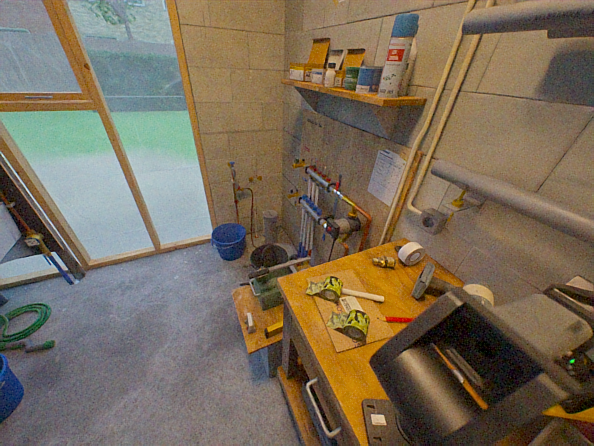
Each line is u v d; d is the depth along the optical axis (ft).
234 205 6.776
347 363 1.745
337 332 1.926
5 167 4.134
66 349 4.400
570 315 0.844
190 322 4.962
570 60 1.526
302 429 2.999
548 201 1.521
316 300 2.179
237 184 6.443
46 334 4.615
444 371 0.649
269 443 3.442
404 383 0.646
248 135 5.831
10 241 4.300
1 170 4.087
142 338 4.635
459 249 2.467
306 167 4.682
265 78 5.289
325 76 3.088
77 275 5.738
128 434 3.454
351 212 3.640
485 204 2.155
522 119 1.801
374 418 1.447
